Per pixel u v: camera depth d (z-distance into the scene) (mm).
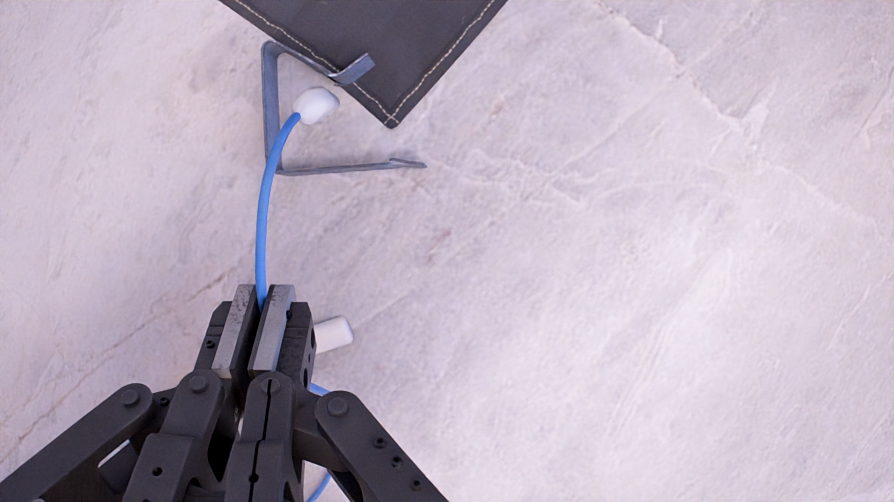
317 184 326
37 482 131
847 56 310
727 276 319
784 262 317
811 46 311
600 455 326
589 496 327
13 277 336
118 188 330
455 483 329
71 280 334
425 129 322
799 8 311
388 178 324
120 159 330
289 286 193
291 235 327
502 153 321
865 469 320
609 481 326
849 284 316
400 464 143
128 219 331
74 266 333
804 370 319
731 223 318
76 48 328
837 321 317
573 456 326
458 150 322
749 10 312
